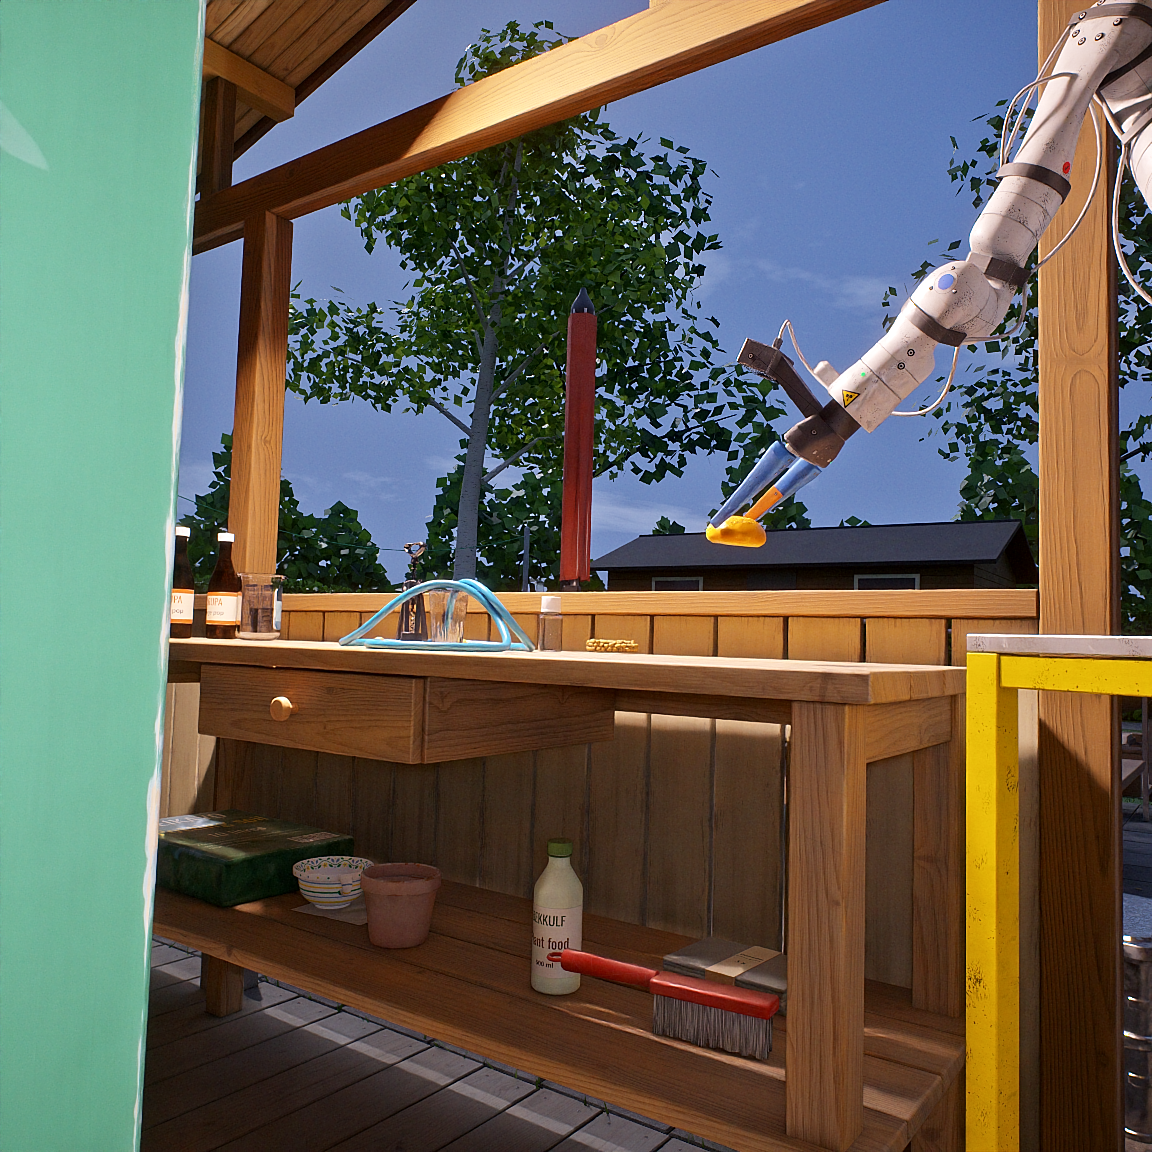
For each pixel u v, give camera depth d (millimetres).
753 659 1441
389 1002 1241
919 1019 1238
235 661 1482
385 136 2170
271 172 2417
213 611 1982
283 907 1654
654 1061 1089
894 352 1087
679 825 1633
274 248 2425
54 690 126
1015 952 815
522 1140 1667
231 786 2187
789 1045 939
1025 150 1048
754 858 1549
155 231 140
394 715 1276
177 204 144
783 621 1552
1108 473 1259
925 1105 1021
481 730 1360
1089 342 1283
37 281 124
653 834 1662
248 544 2351
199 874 1673
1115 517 1277
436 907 1680
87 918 130
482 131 2006
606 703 1622
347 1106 1767
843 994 913
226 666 1505
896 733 1079
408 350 9358
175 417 143
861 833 957
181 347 144
